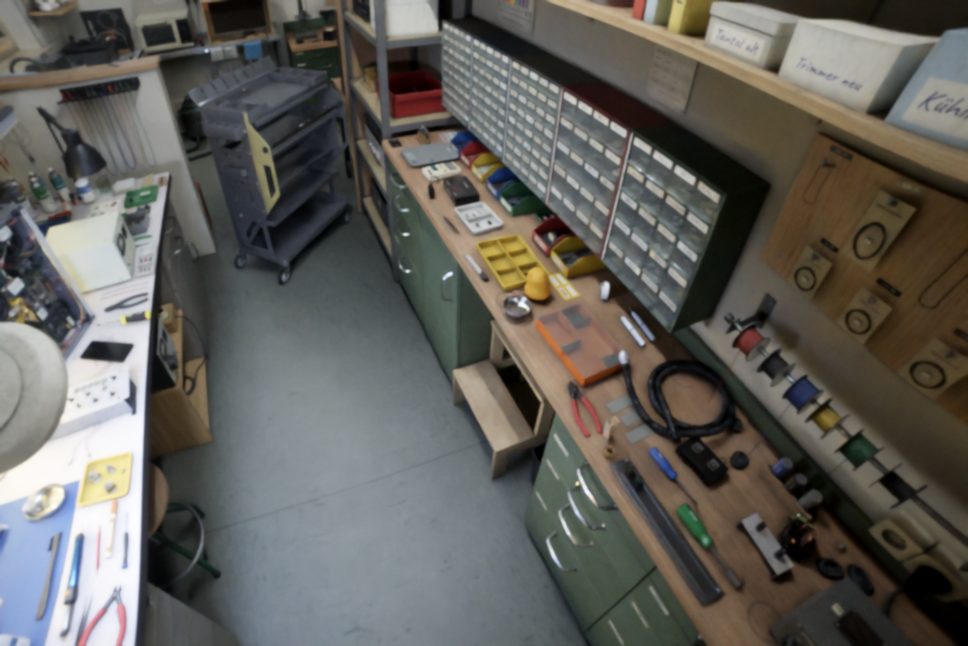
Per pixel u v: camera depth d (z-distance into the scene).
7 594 0.863
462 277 1.753
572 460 1.223
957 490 0.731
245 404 2.171
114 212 1.610
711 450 1.034
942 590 0.738
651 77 1.171
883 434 0.821
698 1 0.747
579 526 1.277
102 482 1.042
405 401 2.226
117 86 2.162
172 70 4.095
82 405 1.121
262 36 3.873
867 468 0.864
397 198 2.234
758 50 0.643
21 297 1.176
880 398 0.814
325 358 2.398
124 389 1.159
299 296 2.724
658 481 1.008
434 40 2.014
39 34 3.144
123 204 1.942
